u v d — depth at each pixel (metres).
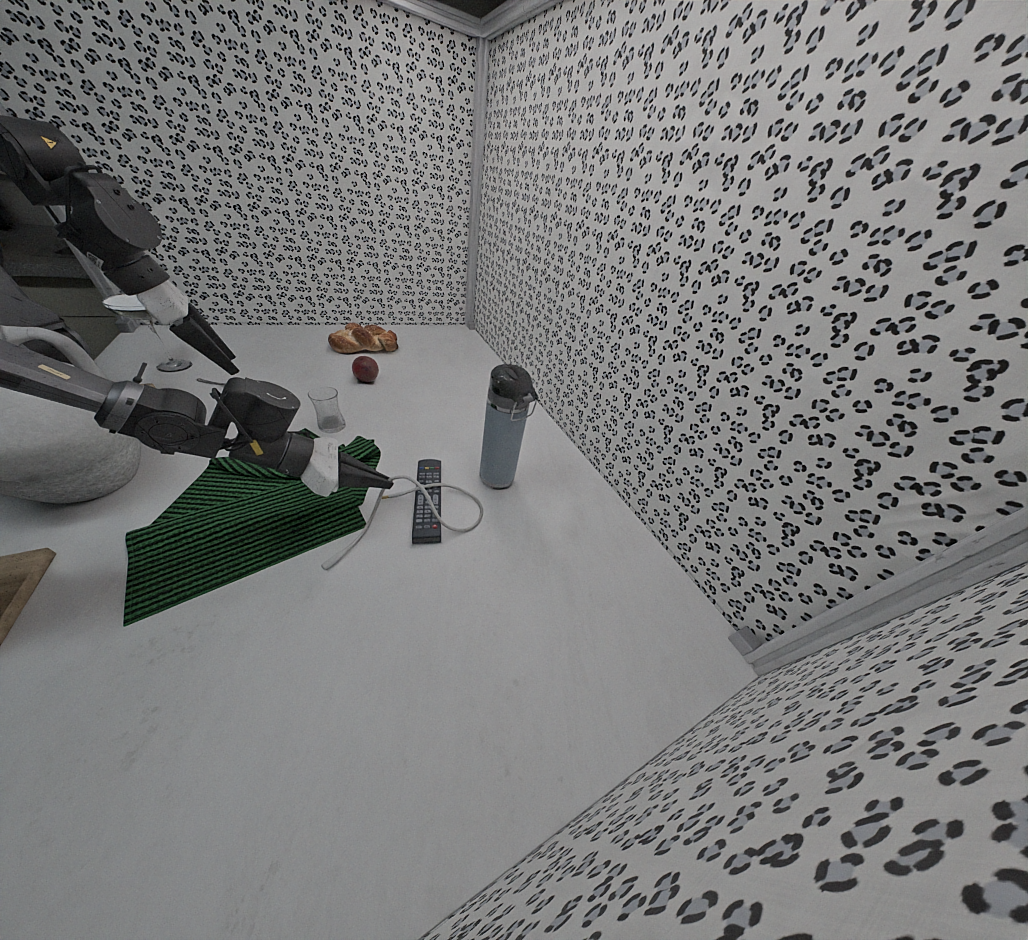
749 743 0.249
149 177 0.801
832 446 0.377
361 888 0.290
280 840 0.303
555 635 0.480
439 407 0.885
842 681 0.255
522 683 0.428
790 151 0.363
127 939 0.256
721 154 0.425
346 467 0.497
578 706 0.418
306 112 0.836
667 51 0.463
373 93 0.862
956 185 0.273
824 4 0.321
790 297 0.387
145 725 0.346
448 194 1.070
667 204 0.504
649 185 0.526
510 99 0.832
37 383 0.287
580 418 0.810
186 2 0.676
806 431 0.397
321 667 0.407
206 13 0.693
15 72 0.651
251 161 0.852
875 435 0.343
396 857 0.306
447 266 1.211
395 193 1.013
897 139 0.296
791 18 0.343
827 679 0.282
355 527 0.562
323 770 0.341
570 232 0.718
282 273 1.027
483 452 0.638
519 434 0.595
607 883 0.178
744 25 0.380
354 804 0.327
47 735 0.330
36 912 0.258
